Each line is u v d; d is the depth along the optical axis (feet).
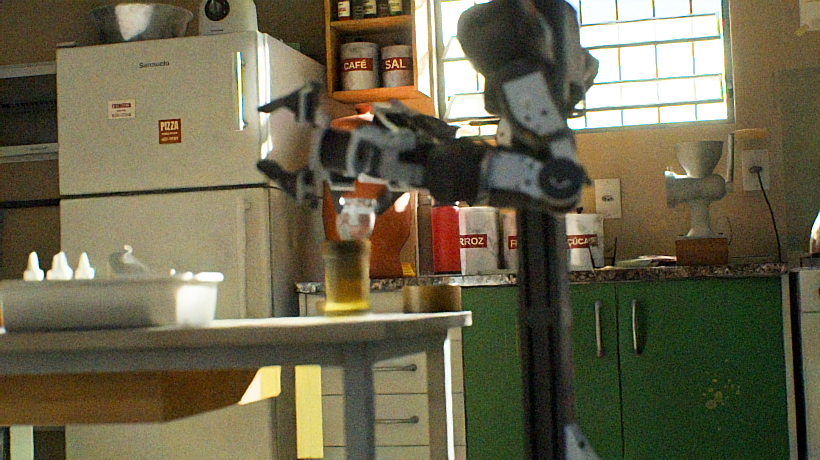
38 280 5.840
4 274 13.890
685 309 10.543
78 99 11.330
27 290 5.883
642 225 12.248
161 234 11.084
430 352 7.101
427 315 6.373
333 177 7.023
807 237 11.028
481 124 11.442
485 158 5.233
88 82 11.313
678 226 12.165
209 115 11.020
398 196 7.255
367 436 5.493
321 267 12.380
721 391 10.448
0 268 13.770
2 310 5.949
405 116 6.731
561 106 5.215
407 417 11.079
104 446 11.135
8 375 6.050
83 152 11.297
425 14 12.733
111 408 5.914
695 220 10.798
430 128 6.658
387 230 11.536
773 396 10.347
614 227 12.312
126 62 11.231
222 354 5.669
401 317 6.073
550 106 5.209
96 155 11.265
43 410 5.998
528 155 5.157
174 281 5.787
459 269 11.424
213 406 6.443
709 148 10.693
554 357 5.719
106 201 11.224
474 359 10.957
